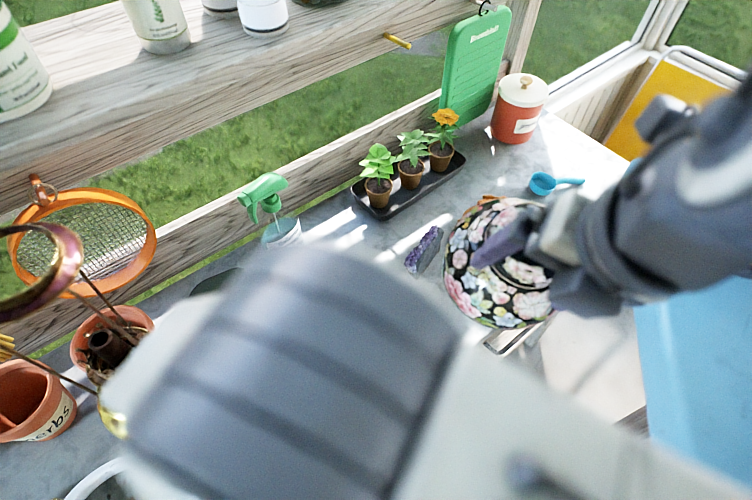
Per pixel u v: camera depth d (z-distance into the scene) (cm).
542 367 170.6
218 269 84.9
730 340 35.8
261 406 10.2
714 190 15.4
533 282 38.6
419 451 11.1
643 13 339.7
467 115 105.1
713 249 19.6
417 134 89.3
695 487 12.2
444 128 91.0
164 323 20.7
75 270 34.6
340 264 12.5
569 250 25.7
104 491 62.9
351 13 53.5
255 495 9.3
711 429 31.6
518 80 103.3
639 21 332.5
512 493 11.1
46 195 53.2
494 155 106.4
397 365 11.6
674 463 12.5
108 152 60.2
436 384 12.3
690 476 12.4
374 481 10.5
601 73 178.1
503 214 39.7
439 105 98.4
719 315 37.1
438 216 94.7
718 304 37.7
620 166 105.9
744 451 30.8
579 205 26.2
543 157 106.7
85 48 47.1
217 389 10.5
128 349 48.0
